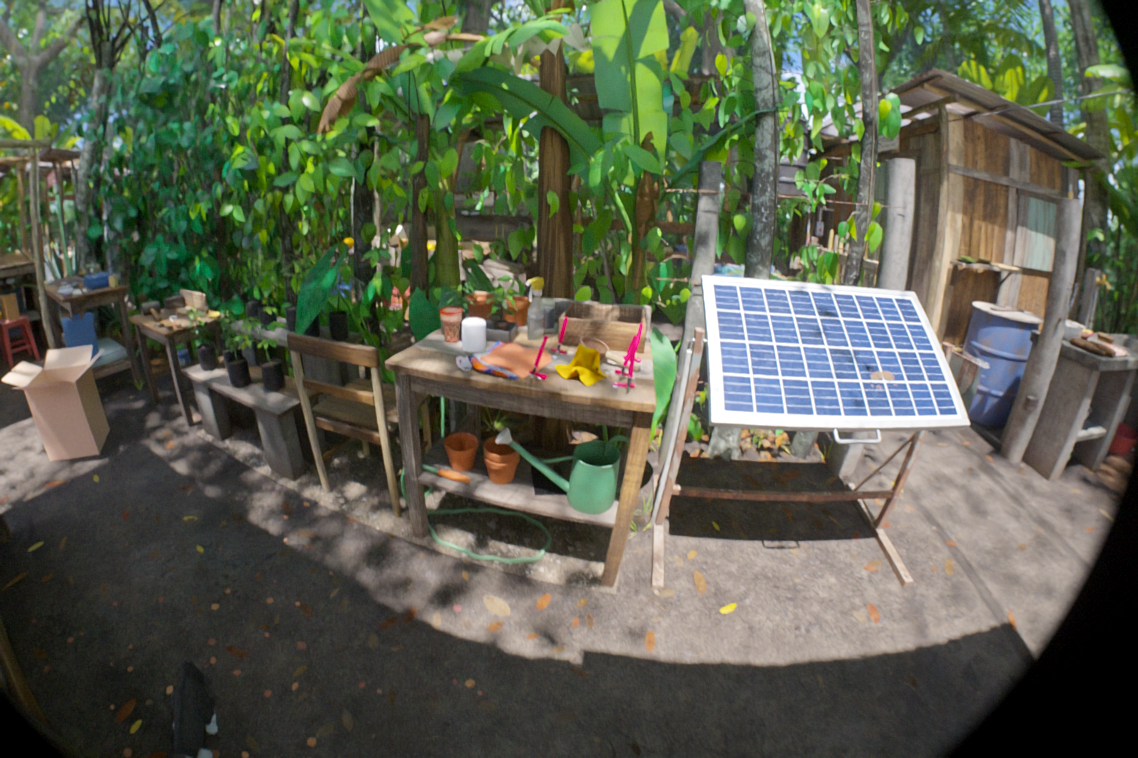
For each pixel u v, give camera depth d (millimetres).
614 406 940
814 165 1555
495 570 1159
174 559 927
